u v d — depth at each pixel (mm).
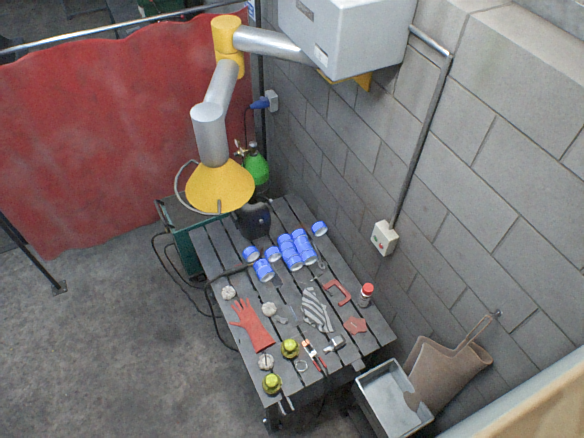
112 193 2858
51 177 2535
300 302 2321
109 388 2813
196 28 2285
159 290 3296
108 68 2204
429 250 1735
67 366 2901
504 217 1286
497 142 1207
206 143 1514
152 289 3301
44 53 2012
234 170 1689
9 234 2669
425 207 1653
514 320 1406
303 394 2611
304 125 2476
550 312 1246
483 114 1217
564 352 1248
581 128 961
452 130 1360
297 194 2830
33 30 5929
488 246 1398
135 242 3585
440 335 1895
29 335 3039
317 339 2186
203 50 2394
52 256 3003
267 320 2250
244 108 2836
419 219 1722
